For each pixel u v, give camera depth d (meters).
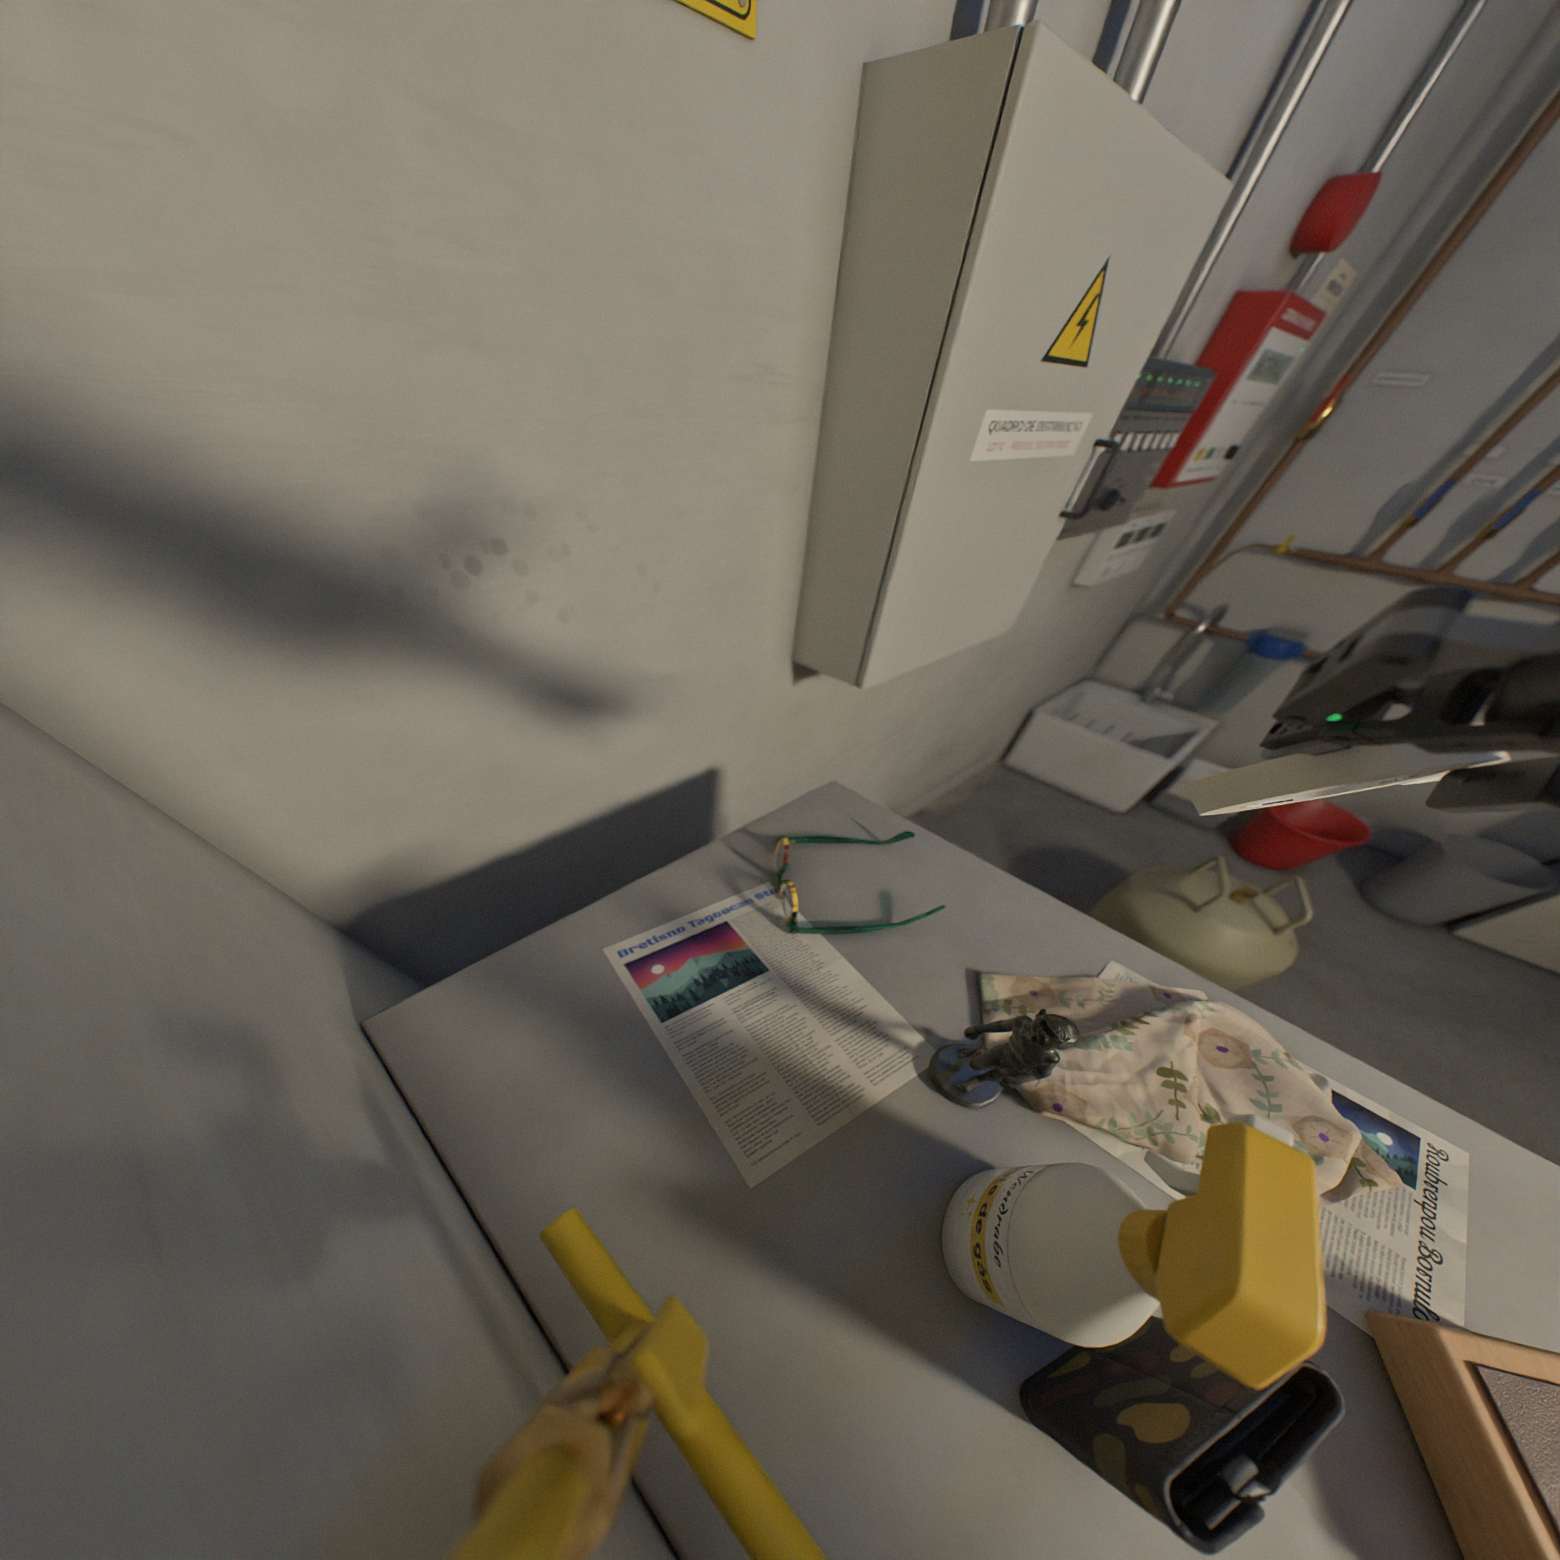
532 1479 0.094
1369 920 1.612
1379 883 1.645
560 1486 0.095
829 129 0.383
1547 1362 0.267
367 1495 0.141
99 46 0.211
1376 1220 0.344
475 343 0.339
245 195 0.253
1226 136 0.642
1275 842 1.677
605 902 0.505
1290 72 0.639
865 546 0.593
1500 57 0.946
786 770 1.014
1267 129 0.644
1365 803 1.831
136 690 0.345
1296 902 1.652
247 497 0.319
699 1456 0.183
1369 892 1.668
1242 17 0.544
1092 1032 0.415
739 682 0.742
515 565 0.445
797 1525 0.176
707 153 0.349
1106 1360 0.266
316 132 0.254
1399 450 1.350
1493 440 1.214
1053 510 0.736
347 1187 0.237
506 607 0.464
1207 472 1.188
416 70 0.260
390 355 0.318
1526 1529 0.228
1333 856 1.834
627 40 0.296
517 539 0.432
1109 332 0.550
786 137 0.370
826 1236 0.320
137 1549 0.098
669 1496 0.243
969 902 0.534
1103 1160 0.362
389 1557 0.134
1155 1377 0.238
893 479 0.528
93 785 0.331
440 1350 0.208
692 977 0.449
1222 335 0.935
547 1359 0.270
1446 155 1.072
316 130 0.253
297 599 0.367
